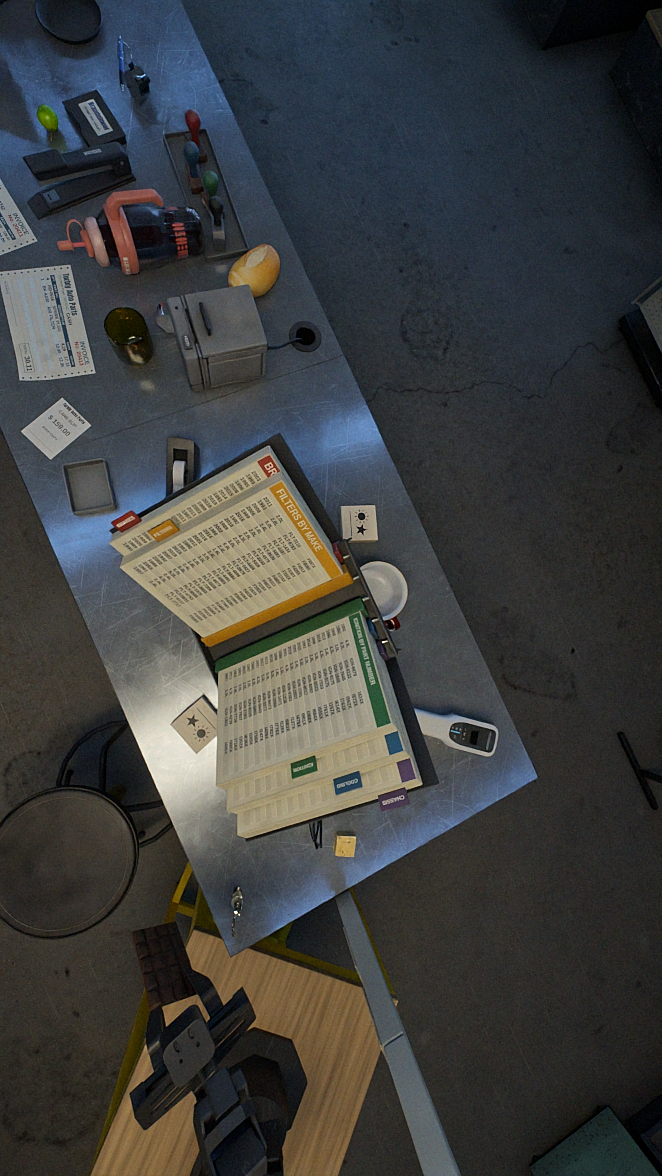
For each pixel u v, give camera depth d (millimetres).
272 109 2096
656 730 2084
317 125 2124
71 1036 1605
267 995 865
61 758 1688
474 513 2051
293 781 601
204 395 889
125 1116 809
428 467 2038
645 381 2269
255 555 647
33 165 802
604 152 2373
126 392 866
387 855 855
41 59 906
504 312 2181
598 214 2327
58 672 1716
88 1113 1590
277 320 928
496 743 854
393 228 2132
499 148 2272
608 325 2268
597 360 2237
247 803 615
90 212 890
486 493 2070
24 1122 1558
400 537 923
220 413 890
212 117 951
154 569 643
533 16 2348
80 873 999
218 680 751
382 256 2108
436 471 2042
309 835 837
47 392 843
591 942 1936
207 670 838
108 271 884
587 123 2375
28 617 1719
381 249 2111
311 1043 869
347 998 887
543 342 2198
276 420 907
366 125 2165
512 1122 1811
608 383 2233
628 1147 1719
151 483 856
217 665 773
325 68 2161
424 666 904
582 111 2378
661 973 1971
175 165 923
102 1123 1593
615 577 2131
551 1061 1859
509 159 2275
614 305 2286
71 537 824
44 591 1737
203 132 937
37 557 1745
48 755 1683
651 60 2252
